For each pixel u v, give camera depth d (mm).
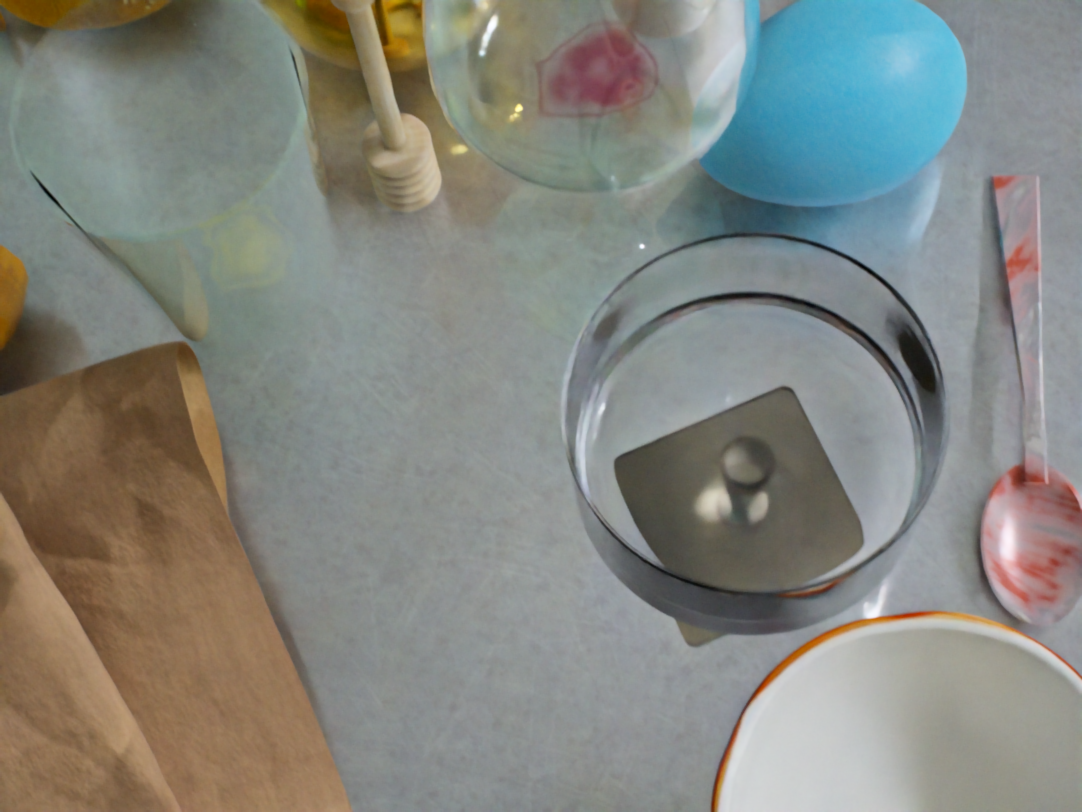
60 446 522
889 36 496
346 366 537
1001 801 457
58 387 534
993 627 435
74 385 532
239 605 497
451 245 548
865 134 497
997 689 451
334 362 538
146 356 525
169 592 503
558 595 510
